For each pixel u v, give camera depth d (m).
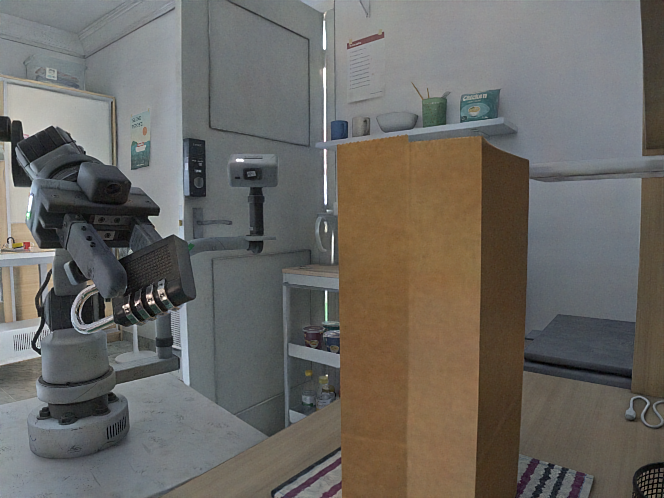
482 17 1.684
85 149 3.304
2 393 2.428
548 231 1.589
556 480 0.423
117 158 3.499
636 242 1.420
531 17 1.574
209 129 1.626
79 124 3.258
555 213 1.571
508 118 1.652
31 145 0.333
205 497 0.411
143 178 3.267
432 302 0.285
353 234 0.308
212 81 1.627
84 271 0.251
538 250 1.615
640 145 1.395
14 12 3.155
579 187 1.517
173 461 0.592
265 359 1.908
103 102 3.397
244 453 0.493
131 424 0.700
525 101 1.610
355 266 0.309
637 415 0.566
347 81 2.086
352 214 0.307
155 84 3.106
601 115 1.460
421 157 0.285
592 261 1.505
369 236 0.304
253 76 1.791
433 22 1.810
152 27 3.099
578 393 0.647
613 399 0.621
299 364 2.095
